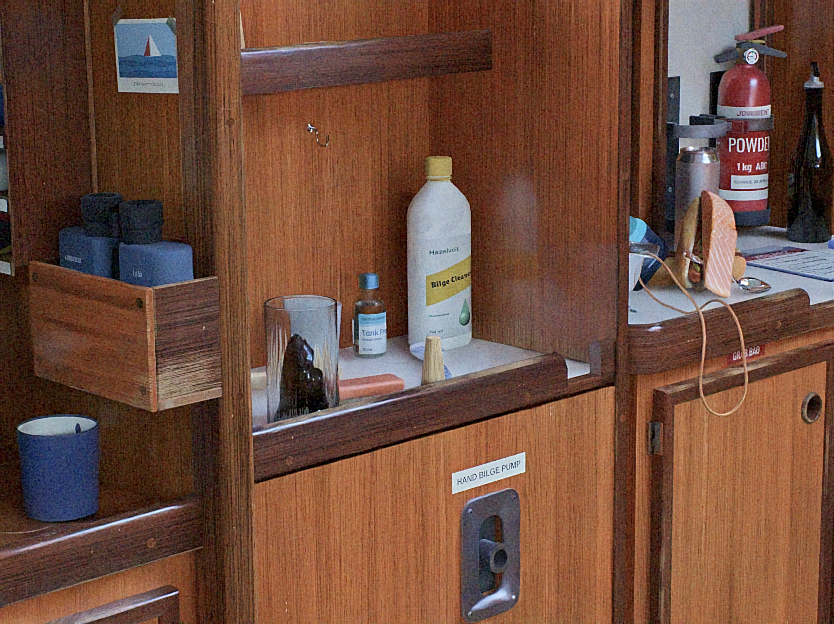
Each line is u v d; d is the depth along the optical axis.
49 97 1.921
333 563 2.054
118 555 1.855
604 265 2.329
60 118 1.934
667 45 2.944
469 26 2.433
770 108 3.075
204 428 1.894
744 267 2.734
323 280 2.426
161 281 1.815
